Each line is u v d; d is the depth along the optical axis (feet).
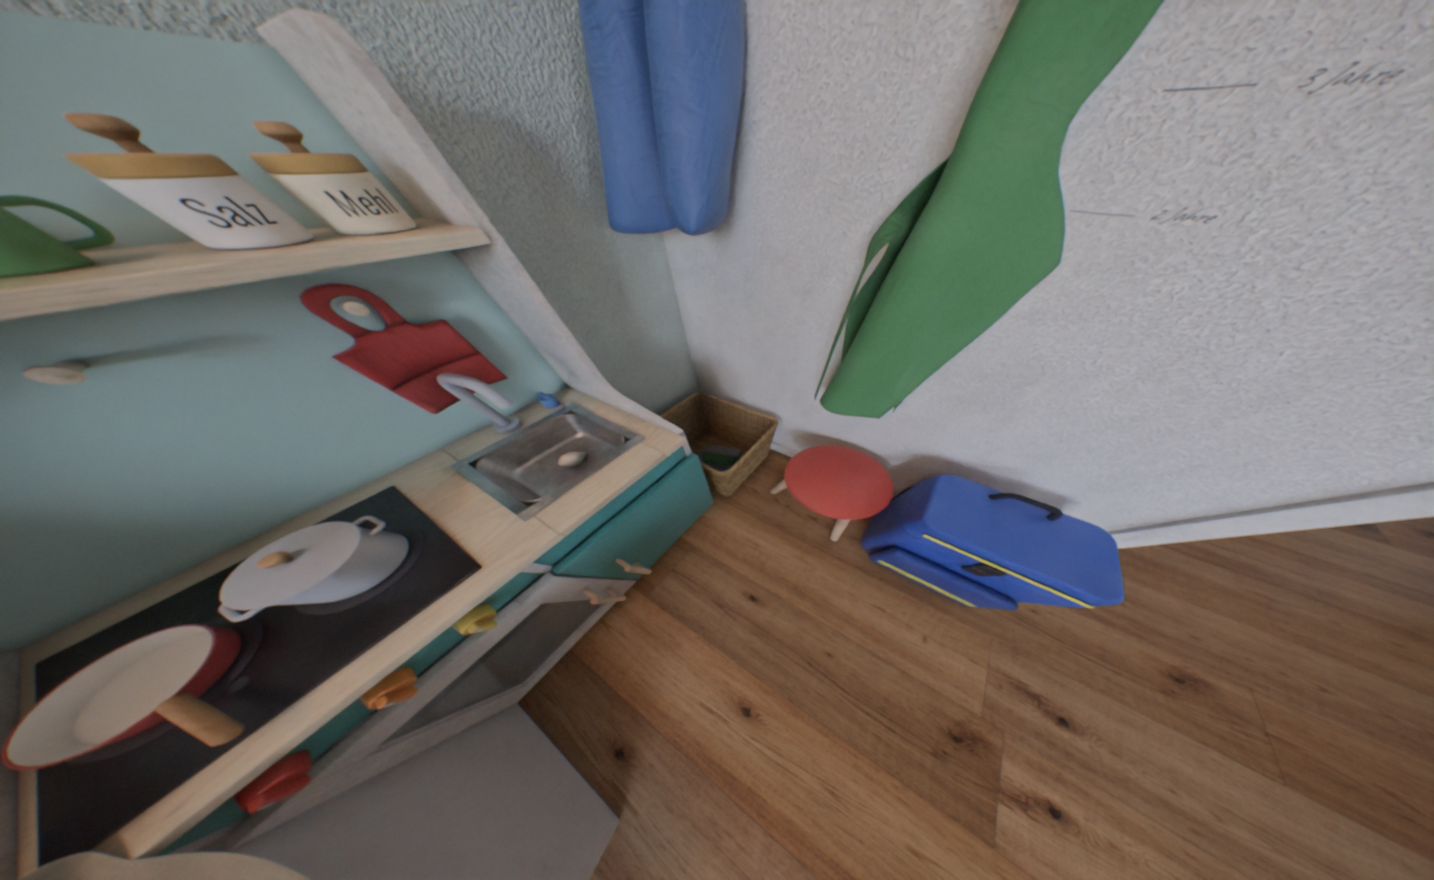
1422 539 2.728
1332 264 0.818
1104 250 1.002
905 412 2.042
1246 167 0.768
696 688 1.952
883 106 0.987
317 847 0.926
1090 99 0.798
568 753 1.739
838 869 1.461
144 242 0.698
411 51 0.860
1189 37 0.679
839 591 2.386
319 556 0.882
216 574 1.016
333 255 0.701
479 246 0.972
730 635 2.166
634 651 2.095
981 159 0.805
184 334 0.799
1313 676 2.008
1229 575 2.488
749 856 1.487
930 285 1.095
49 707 0.732
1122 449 1.512
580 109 1.217
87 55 0.569
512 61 1.012
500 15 0.942
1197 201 0.842
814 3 0.892
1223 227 0.855
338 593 0.911
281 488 1.112
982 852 1.498
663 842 1.516
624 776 1.676
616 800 1.614
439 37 0.881
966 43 0.822
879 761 1.721
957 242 0.971
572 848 1.319
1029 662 2.058
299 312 0.922
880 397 1.761
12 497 0.745
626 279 1.824
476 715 1.463
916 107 0.955
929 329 1.327
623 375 2.270
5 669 0.826
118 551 0.911
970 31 0.805
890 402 1.810
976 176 0.832
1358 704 1.907
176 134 0.662
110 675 0.802
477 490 1.285
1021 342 1.348
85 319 0.696
